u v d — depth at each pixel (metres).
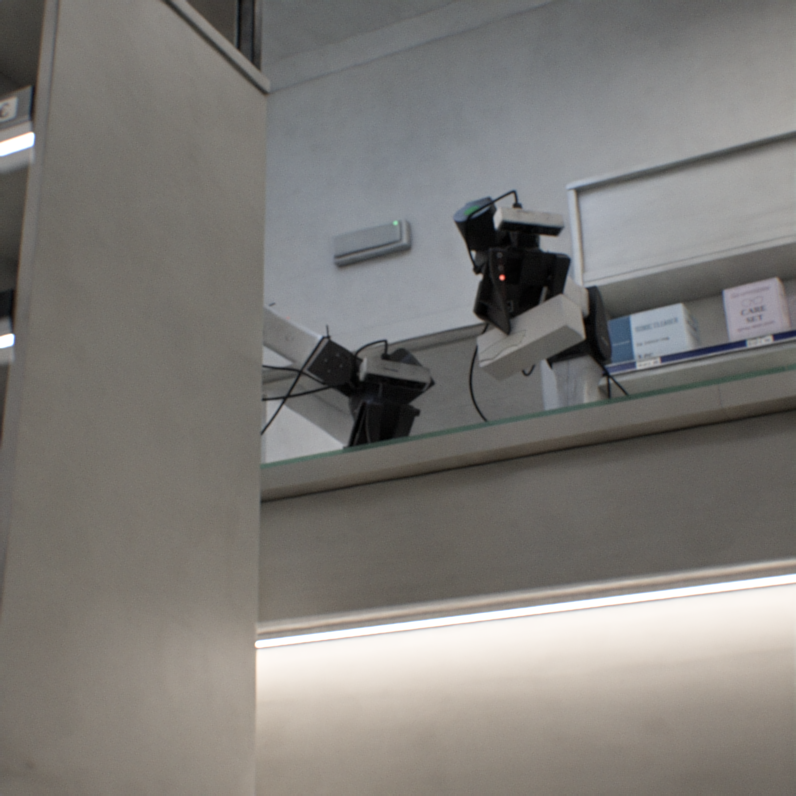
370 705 1.311
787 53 3.634
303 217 4.217
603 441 1.237
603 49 3.918
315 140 4.309
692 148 3.665
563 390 2.029
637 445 1.219
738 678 1.160
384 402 1.760
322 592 1.316
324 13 4.198
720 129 3.646
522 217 1.769
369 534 1.315
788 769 1.115
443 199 3.991
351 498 1.339
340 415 5.958
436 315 3.842
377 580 1.293
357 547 1.316
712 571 1.153
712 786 1.138
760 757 1.129
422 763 1.265
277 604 1.335
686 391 1.183
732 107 3.653
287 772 1.326
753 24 3.715
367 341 3.920
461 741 1.255
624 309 3.531
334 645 1.352
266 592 1.346
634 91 3.817
